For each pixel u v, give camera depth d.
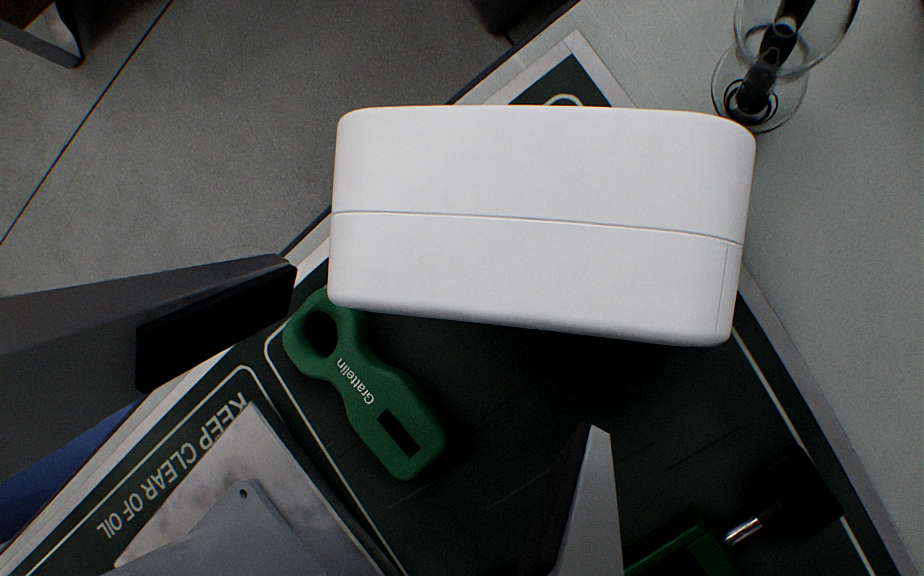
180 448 0.312
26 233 1.521
